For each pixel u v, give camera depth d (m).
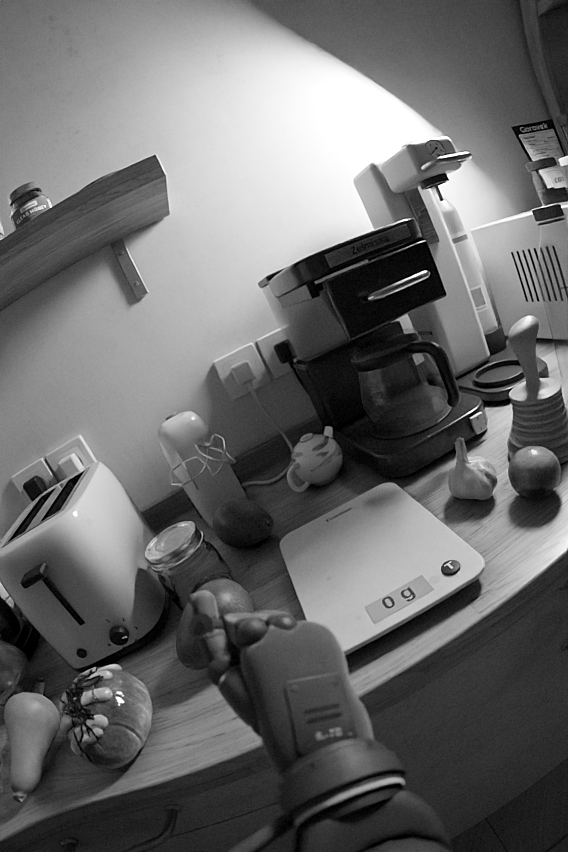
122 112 0.562
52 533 0.394
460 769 0.458
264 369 0.761
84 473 0.558
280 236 0.714
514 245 0.677
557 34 0.717
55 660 0.487
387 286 0.432
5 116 0.495
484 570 0.346
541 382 0.424
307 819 0.141
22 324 0.628
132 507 0.594
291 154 0.674
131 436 0.736
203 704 0.338
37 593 0.393
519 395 0.435
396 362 0.525
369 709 0.296
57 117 0.526
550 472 0.360
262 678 0.197
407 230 0.458
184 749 0.294
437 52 0.662
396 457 0.527
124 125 0.573
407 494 0.480
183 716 0.331
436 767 0.433
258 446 0.796
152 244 0.658
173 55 0.545
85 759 0.279
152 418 0.738
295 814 0.144
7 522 0.704
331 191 0.713
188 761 0.281
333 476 0.626
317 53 0.611
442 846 0.121
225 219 0.680
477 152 0.761
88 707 0.295
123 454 0.740
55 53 0.487
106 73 0.523
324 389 0.666
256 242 0.706
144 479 0.762
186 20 0.526
